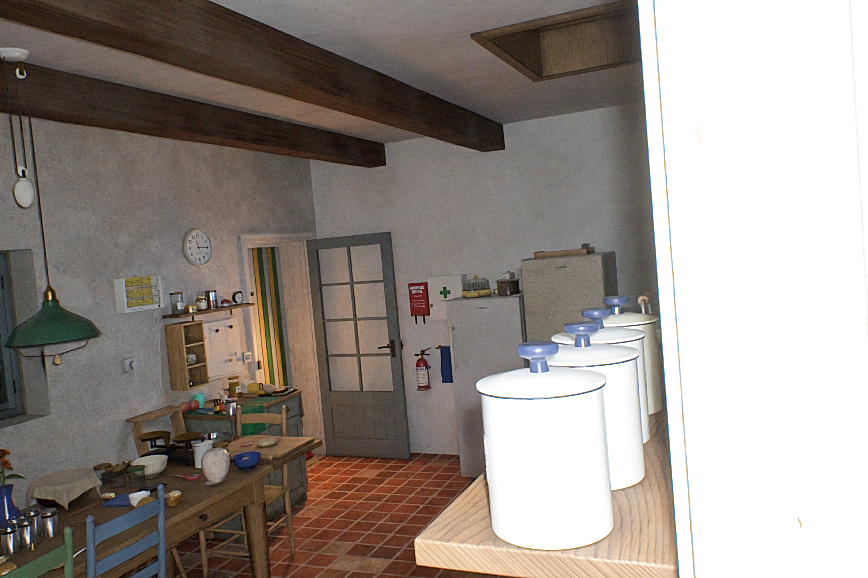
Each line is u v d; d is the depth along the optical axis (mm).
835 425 363
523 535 564
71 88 3331
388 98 3893
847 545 365
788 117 361
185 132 4007
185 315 4782
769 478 378
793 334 367
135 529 2991
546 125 5661
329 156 5432
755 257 372
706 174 379
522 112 5355
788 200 363
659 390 957
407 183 6212
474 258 6006
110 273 4449
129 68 3344
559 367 618
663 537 564
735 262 376
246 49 2768
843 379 360
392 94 3940
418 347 6293
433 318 6050
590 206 5567
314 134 5237
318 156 5383
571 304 5013
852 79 346
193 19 2503
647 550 543
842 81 350
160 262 4835
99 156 4426
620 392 675
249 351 5614
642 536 569
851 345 357
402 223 6262
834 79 351
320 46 3259
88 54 3084
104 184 4449
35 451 3911
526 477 558
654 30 413
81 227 4273
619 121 5424
